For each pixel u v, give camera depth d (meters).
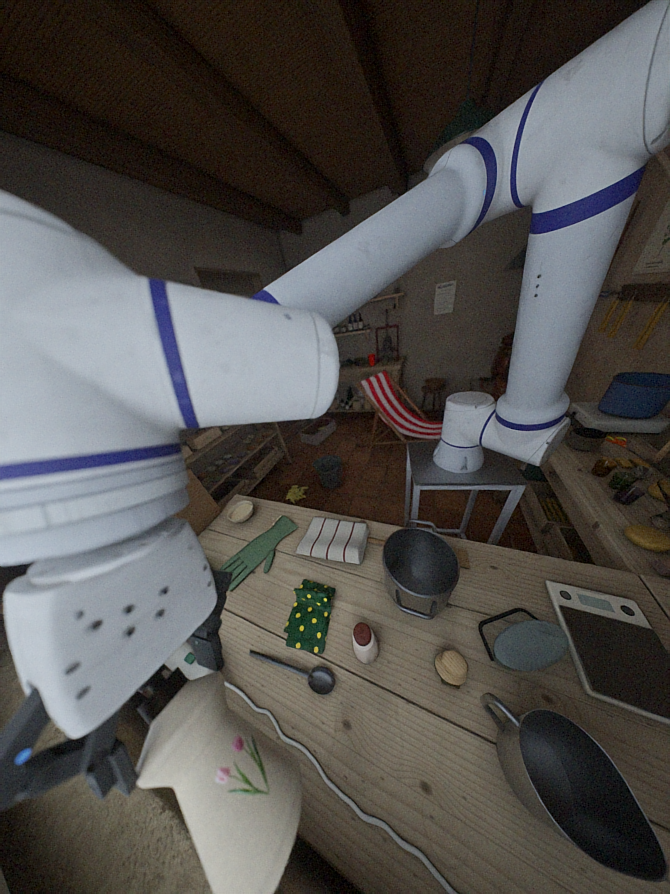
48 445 0.099
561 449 0.999
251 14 0.766
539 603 0.507
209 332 0.128
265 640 0.539
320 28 0.679
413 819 0.324
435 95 1.236
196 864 0.245
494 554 0.614
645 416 0.959
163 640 0.157
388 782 0.352
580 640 0.431
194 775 0.156
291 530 0.797
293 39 0.858
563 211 0.309
